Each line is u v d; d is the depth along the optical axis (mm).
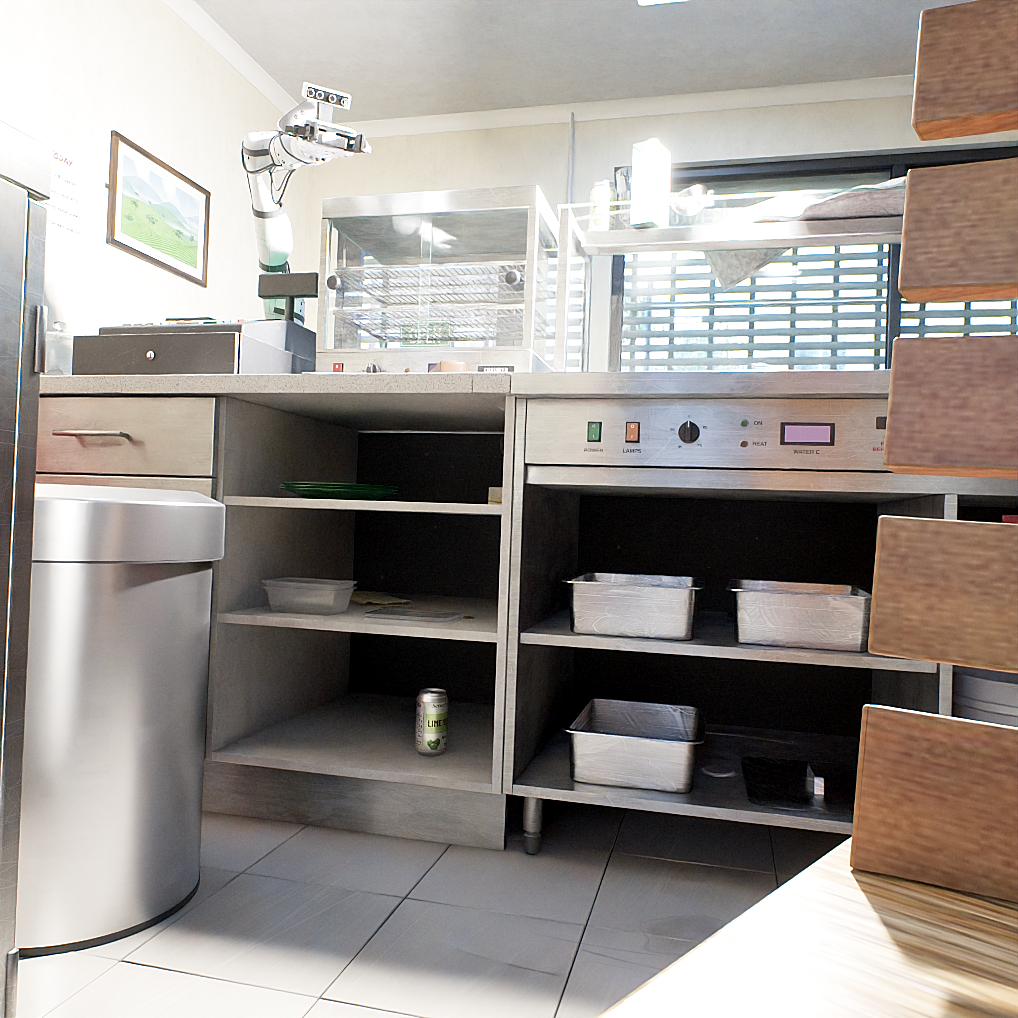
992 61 475
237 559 1772
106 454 1754
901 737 434
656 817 1809
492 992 1120
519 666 1581
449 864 1527
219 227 3441
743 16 3120
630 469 1539
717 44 3307
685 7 3078
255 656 1853
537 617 1722
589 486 1613
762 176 3746
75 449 1773
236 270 3568
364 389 1599
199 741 1367
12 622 613
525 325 1844
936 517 1443
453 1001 1096
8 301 599
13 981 619
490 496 1852
